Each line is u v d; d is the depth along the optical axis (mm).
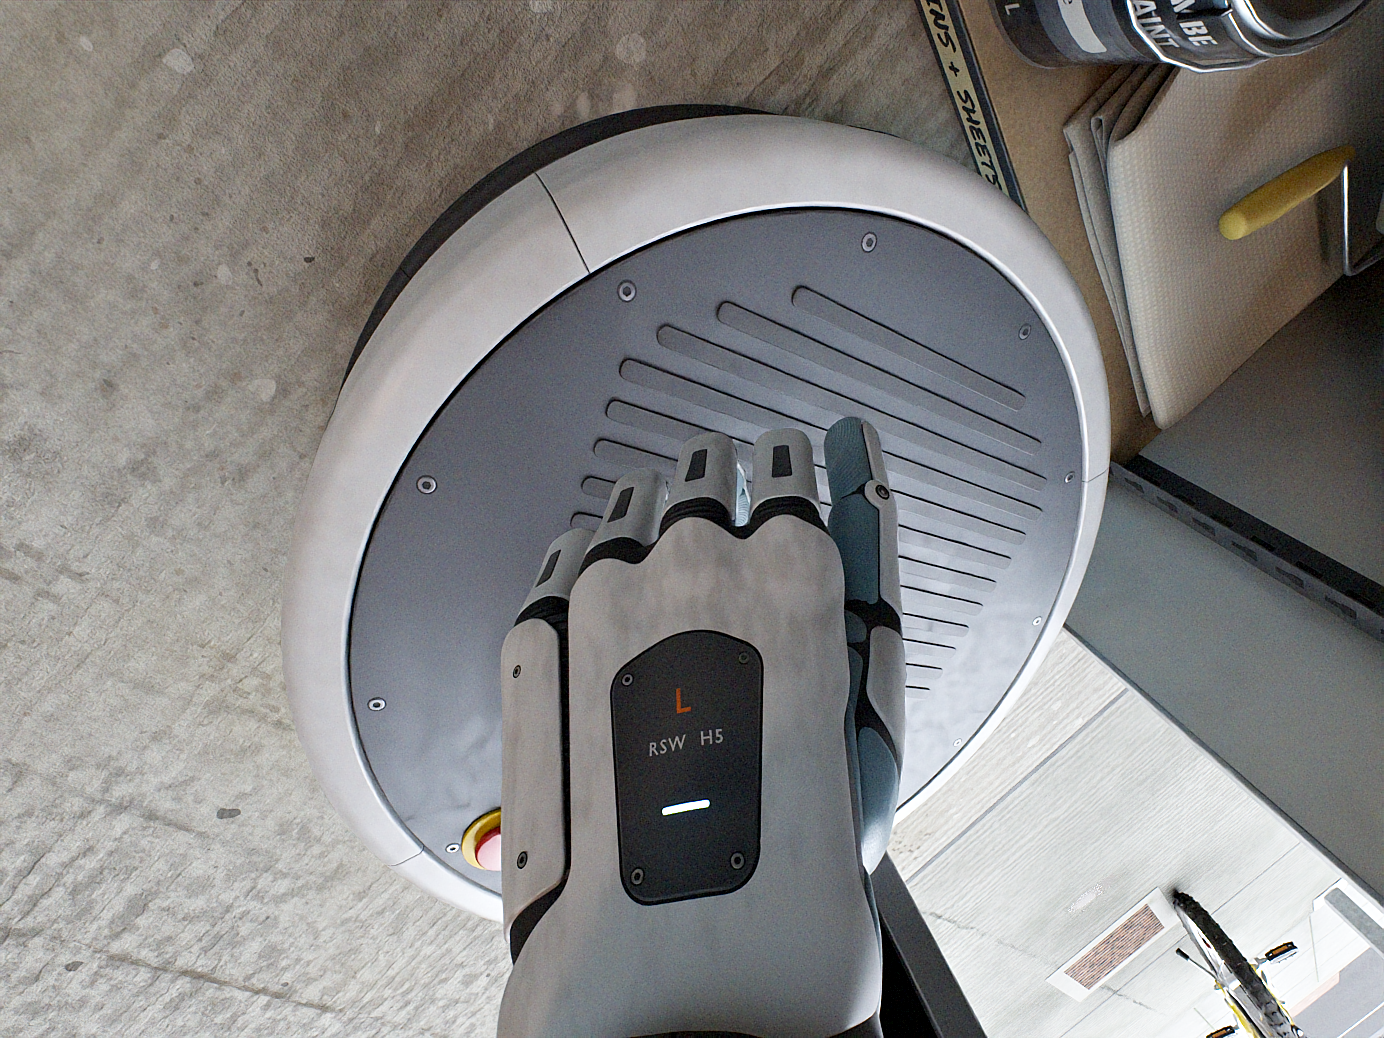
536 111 436
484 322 242
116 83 362
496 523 283
